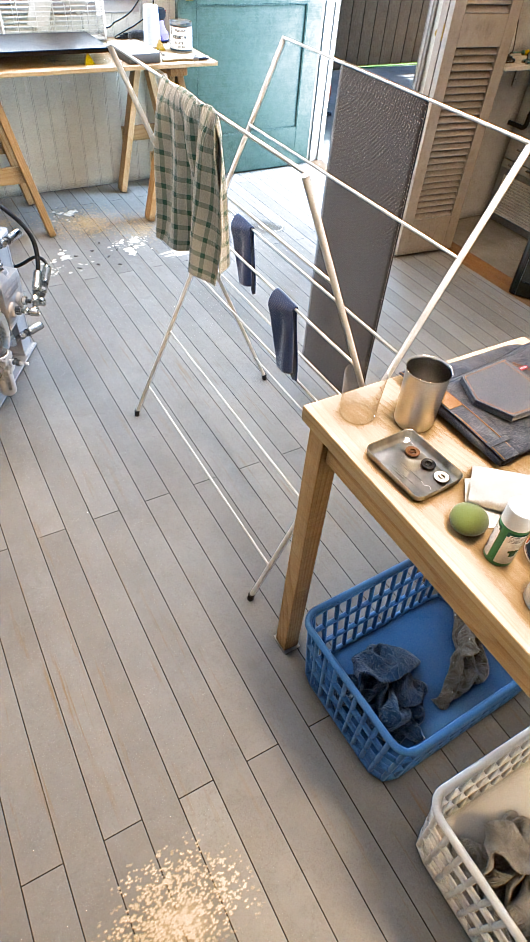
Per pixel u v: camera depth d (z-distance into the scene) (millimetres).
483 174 3560
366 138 1448
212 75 3530
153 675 1528
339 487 2033
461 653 1514
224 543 1836
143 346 2538
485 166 3526
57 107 3341
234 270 3056
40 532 1822
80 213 3415
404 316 2844
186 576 1744
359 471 961
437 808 1120
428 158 2931
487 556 839
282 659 1581
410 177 1370
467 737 1468
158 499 1944
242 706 1487
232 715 1469
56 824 1283
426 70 3085
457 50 2641
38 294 2106
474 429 997
